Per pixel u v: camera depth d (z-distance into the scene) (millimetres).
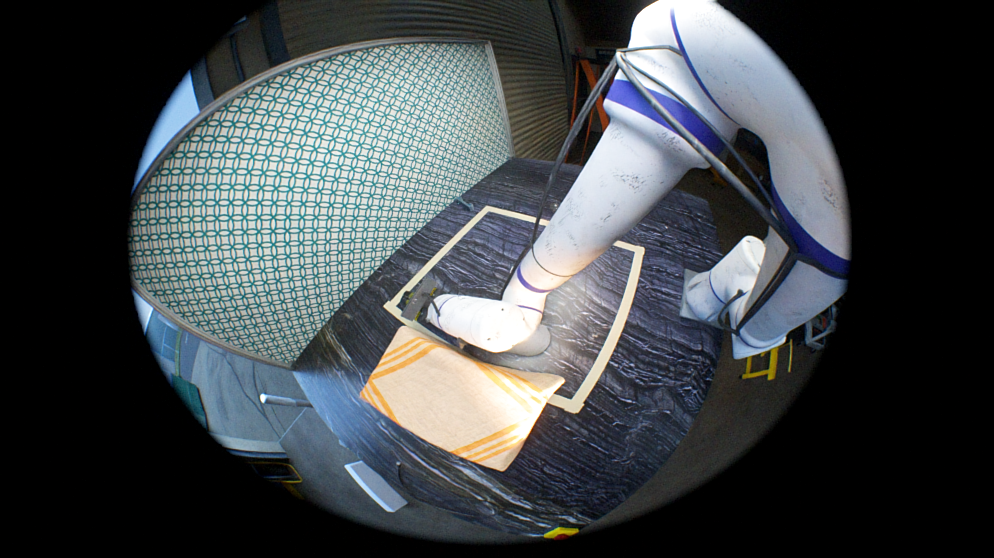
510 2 596
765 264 74
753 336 111
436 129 751
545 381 270
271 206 362
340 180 531
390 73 447
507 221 848
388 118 558
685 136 69
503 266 689
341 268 640
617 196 171
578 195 213
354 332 575
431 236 867
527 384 264
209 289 189
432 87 615
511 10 686
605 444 207
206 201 163
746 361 450
